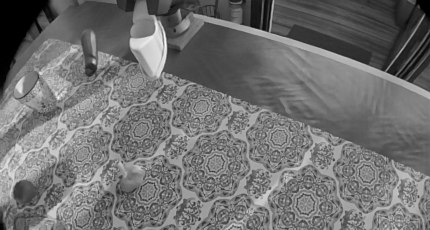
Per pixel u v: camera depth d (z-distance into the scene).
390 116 0.485
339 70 0.545
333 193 0.420
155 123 0.502
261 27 1.304
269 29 1.364
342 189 0.422
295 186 0.429
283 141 0.470
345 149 0.456
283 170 0.444
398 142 0.458
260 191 0.428
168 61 0.582
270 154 0.459
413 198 0.406
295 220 0.404
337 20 1.841
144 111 0.517
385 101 0.503
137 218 0.417
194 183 0.441
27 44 2.025
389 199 0.409
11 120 0.537
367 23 1.825
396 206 0.402
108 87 0.555
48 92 0.505
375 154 0.448
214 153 0.465
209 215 0.414
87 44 0.570
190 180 0.444
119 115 0.516
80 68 0.594
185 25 0.595
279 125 0.486
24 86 0.489
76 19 0.711
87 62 0.550
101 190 0.442
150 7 0.324
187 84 0.544
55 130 0.510
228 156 0.461
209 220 0.410
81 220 0.418
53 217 0.422
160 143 0.481
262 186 0.432
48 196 0.441
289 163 0.449
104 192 0.440
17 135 0.513
